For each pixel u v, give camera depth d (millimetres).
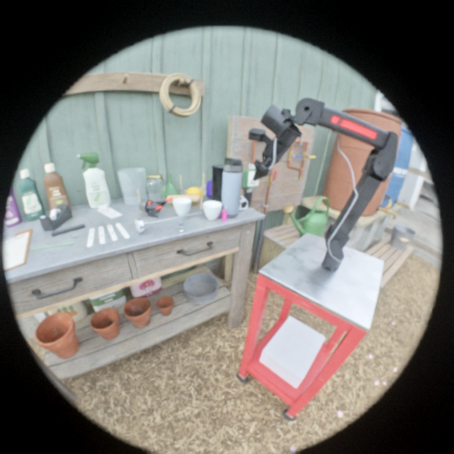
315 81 1467
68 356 860
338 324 498
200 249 849
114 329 967
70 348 850
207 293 1364
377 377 1011
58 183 788
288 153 1448
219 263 1820
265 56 1147
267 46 1112
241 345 1238
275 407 915
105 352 935
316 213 1703
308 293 546
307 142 1482
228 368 1101
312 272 634
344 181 1588
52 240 638
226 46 995
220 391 984
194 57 948
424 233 3092
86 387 917
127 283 724
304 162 1570
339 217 583
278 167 1492
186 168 1248
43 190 861
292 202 1794
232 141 1176
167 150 1130
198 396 956
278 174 1527
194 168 1278
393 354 1137
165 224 790
